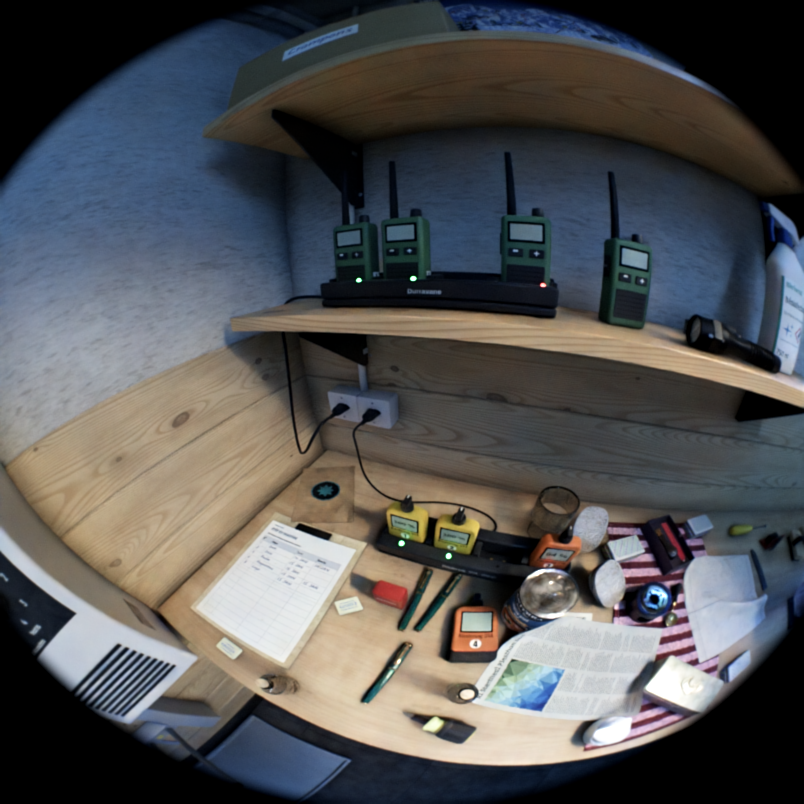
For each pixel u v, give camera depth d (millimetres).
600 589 312
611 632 248
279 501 607
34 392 151
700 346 197
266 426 593
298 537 509
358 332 322
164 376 356
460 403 564
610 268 247
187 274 350
